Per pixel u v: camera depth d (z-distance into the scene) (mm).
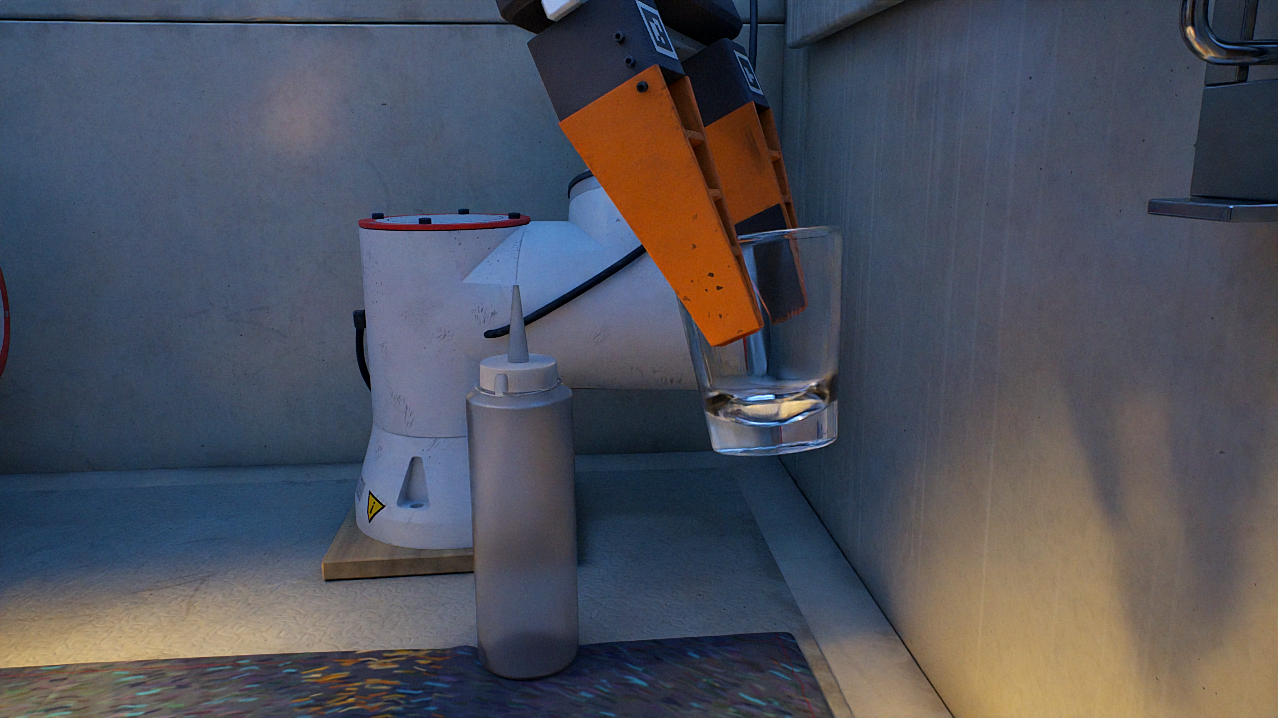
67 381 808
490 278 594
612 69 225
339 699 471
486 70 775
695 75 295
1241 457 255
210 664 505
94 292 794
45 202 776
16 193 773
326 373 821
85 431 819
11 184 771
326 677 491
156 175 777
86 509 733
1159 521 291
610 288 585
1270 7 242
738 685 479
